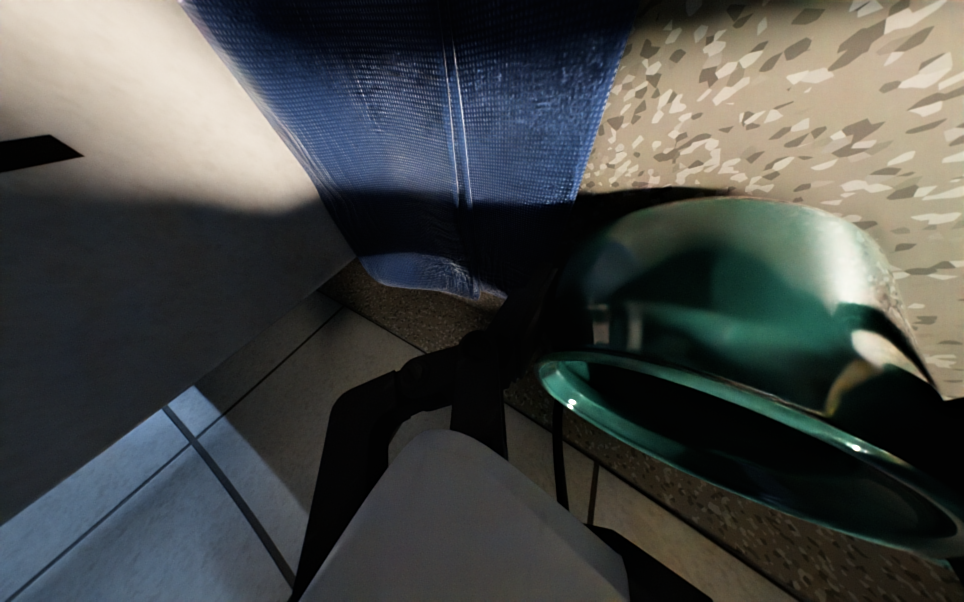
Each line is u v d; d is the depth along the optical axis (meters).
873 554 0.134
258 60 0.097
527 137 0.086
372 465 0.055
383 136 0.117
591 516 0.148
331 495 0.050
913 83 0.053
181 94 0.099
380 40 0.087
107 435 0.120
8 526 0.176
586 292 0.072
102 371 0.110
